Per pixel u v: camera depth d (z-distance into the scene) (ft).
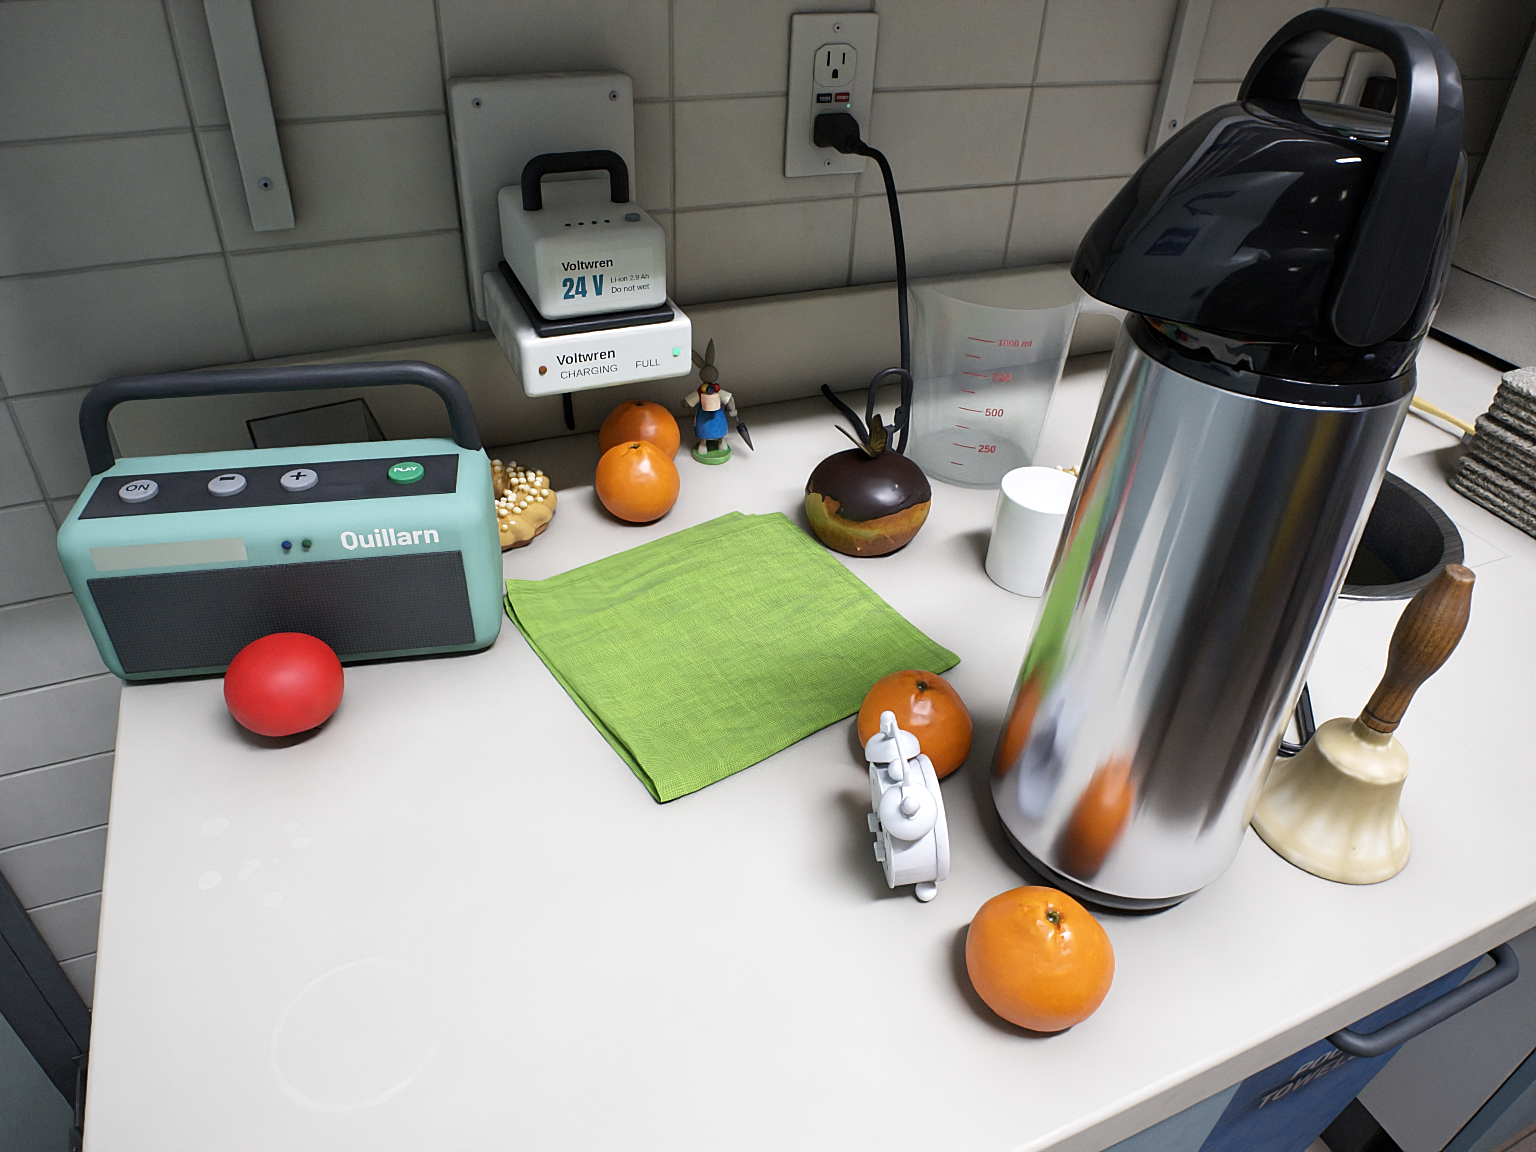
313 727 1.748
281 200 2.130
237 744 1.764
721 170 2.525
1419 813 1.740
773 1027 1.388
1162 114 2.888
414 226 2.313
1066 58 2.721
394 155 2.214
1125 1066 1.358
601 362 2.109
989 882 1.597
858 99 2.541
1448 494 2.642
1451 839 1.694
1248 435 1.093
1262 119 1.018
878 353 2.933
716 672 1.947
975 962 1.378
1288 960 1.497
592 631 2.030
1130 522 1.226
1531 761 1.851
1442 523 2.508
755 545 2.293
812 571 2.222
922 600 2.179
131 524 1.698
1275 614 1.207
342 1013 1.374
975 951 1.383
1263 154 0.986
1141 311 1.069
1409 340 1.050
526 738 1.808
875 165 2.680
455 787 1.709
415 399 2.469
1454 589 1.406
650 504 2.301
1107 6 2.681
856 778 1.763
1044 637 1.431
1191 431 1.127
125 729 1.779
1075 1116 1.301
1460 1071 3.491
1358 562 3.507
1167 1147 1.771
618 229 2.000
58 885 2.907
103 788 2.792
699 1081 1.322
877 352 2.930
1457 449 2.853
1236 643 1.228
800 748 1.816
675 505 2.441
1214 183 1.007
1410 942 1.527
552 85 2.173
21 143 1.931
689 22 2.301
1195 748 1.322
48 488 2.303
